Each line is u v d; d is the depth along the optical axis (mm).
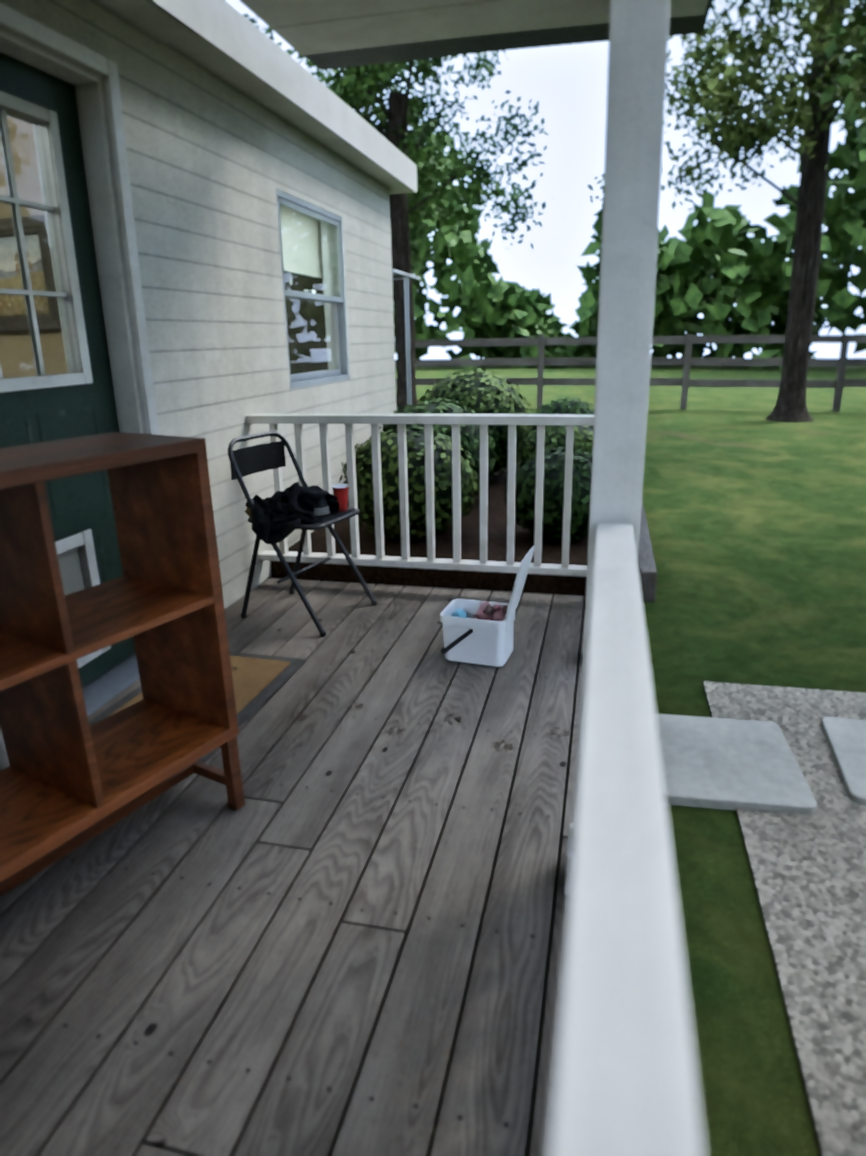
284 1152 1078
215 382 3176
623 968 388
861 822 1832
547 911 1549
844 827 1816
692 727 2270
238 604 3422
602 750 598
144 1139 1107
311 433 4260
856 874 1653
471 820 1854
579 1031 352
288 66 3289
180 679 1880
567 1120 310
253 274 3454
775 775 2008
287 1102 1154
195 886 1639
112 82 2345
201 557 1707
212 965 1424
